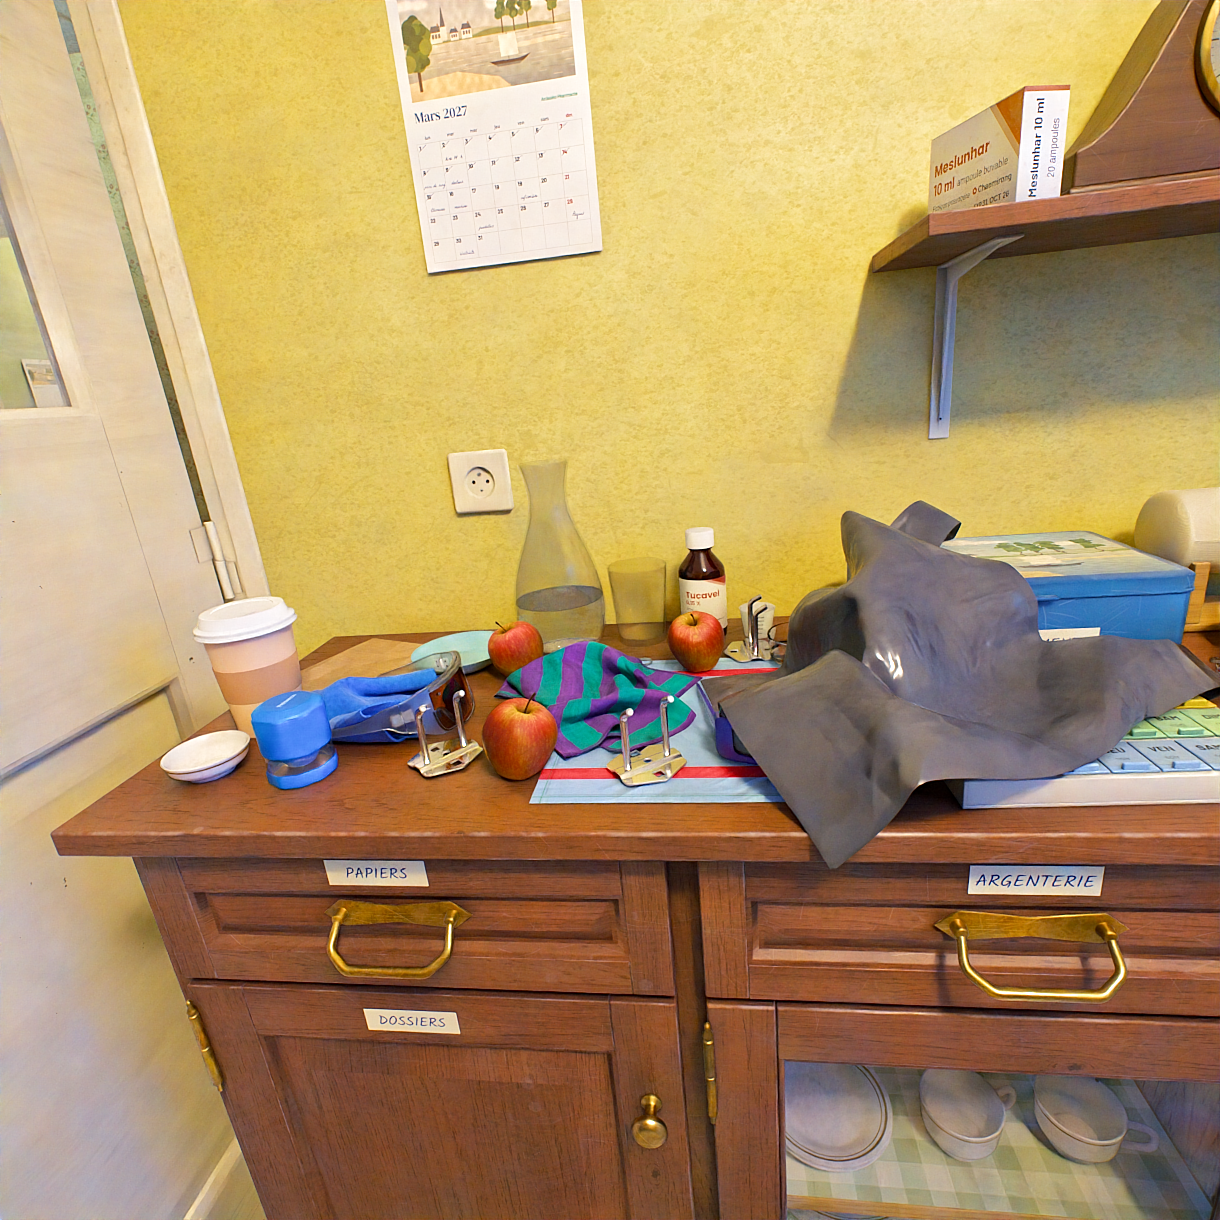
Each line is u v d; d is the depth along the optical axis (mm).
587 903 531
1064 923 472
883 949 510
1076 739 474
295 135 775
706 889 503
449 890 535
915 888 480
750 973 523
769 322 774
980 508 809
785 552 856
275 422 886
